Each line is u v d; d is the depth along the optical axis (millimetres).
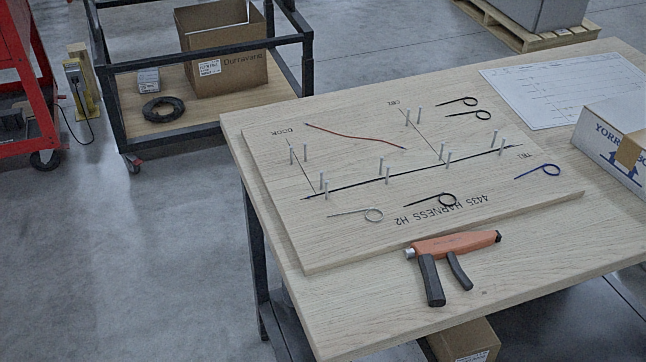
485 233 1027
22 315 1973
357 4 3934
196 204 2403
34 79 2227
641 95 1239
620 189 1154
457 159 1194
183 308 2002
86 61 2841
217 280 2097
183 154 2658
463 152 1212
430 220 1056
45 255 2180
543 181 1143
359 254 992
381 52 3420
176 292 2054
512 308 1750
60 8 3838
